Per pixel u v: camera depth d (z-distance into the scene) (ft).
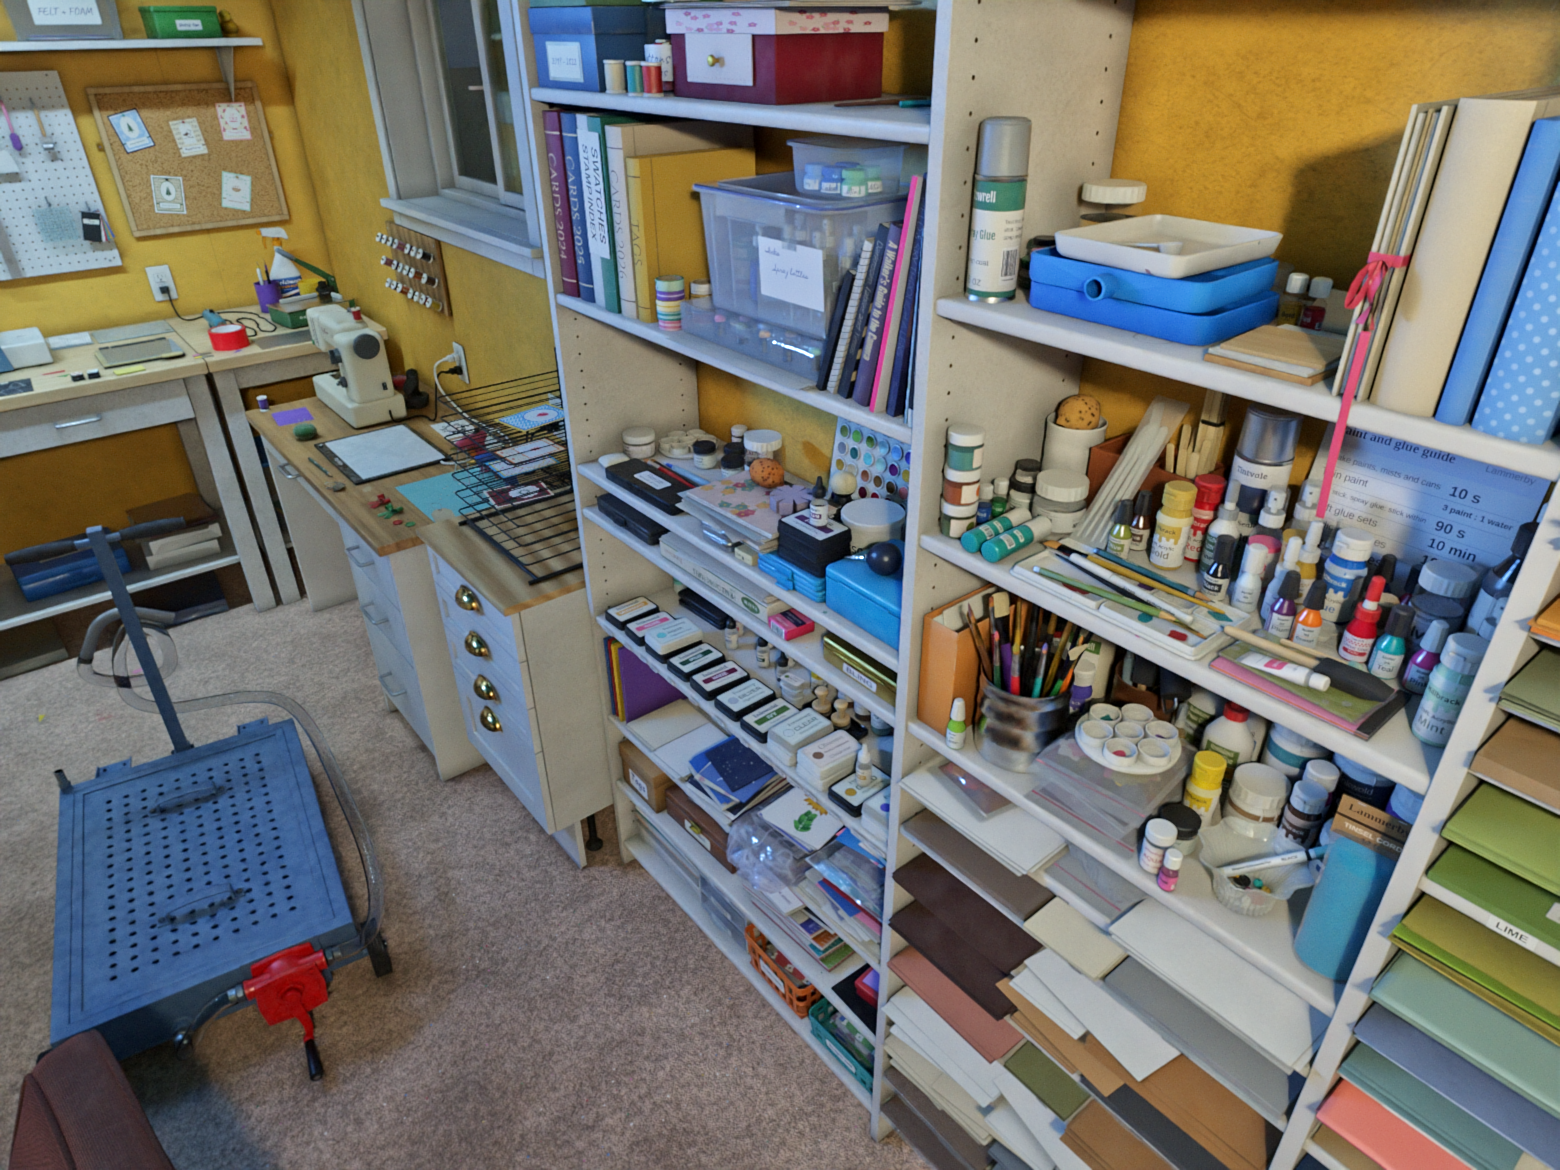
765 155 5.294
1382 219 2.302
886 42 4.417
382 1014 6.745
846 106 3.750
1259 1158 3.572
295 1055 6.483
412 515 7.986
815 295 4.097
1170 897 3.476
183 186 10.948
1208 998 3.421
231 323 11.103
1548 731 2.517
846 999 5.789
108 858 7.233
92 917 6.757
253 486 10.755
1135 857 3.634
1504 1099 2.779
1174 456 3.894
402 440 9.350
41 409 9.238
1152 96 3.561
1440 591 2.918
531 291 8.064
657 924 7.394
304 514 10.834
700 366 6.459
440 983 6.958
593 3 4.543
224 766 8.116
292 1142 5.980
